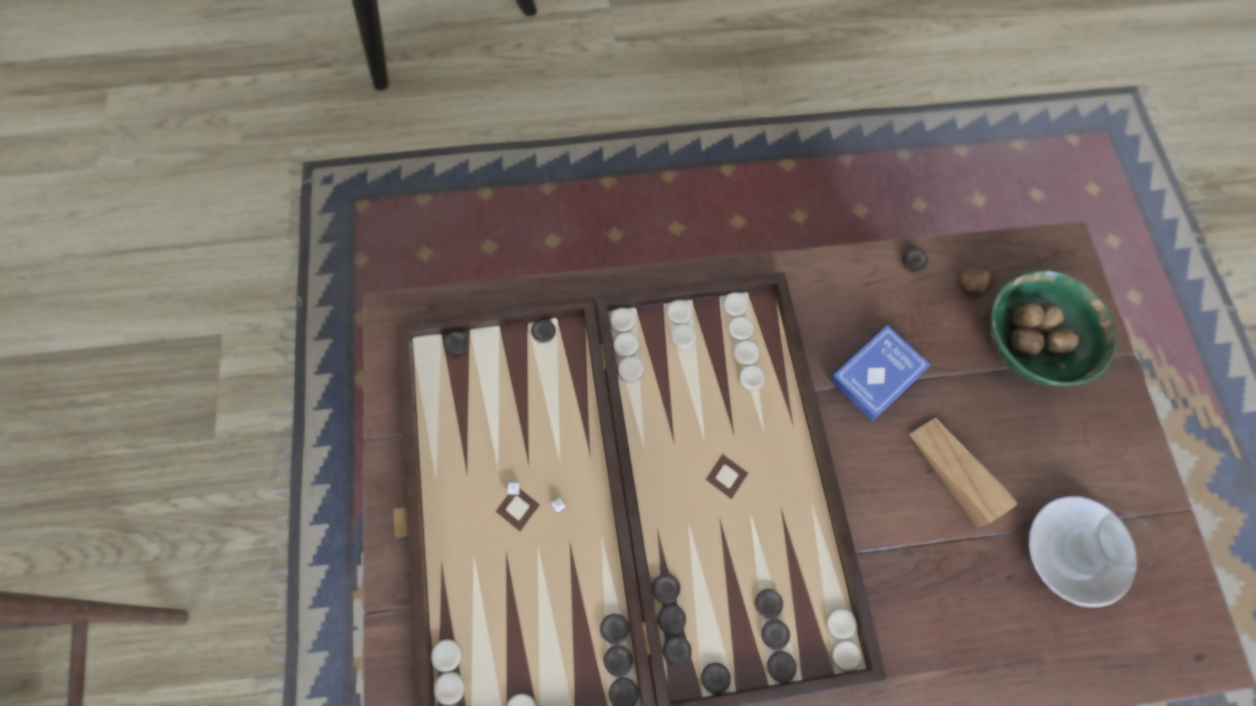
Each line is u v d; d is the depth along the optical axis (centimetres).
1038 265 96.0
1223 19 169.4
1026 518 84.6
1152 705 118.0
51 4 166.9
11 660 118.8
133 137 154.4
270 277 143.4
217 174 151.4
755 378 88.5
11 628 104.3
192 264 144.2
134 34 164.0
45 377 135.7
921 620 80.6
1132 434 88.2
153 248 145.3
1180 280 144.9
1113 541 82.7
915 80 161.8
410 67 161.4
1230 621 80.8
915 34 166.4
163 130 155.1
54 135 154.4
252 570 124.3
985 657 79.4
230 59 161.8
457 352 89.1
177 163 152.2
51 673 118.2
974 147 155.2
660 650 76.9
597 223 147.6
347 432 132.3
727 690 77.2
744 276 95.0
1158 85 162.3
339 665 118.9
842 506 82.3
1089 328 90.4
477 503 83.7
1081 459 87.1
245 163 152.4
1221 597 81.7
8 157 152.4
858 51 164.4
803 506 84.0
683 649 77.9
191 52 162.3
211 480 129.5
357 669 118.7
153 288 142.3
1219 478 131.0
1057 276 90.1
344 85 159.6
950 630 80.3
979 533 84.0
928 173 152.7
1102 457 87.2
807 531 83.0
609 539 82.5
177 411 133.8
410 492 82.3
